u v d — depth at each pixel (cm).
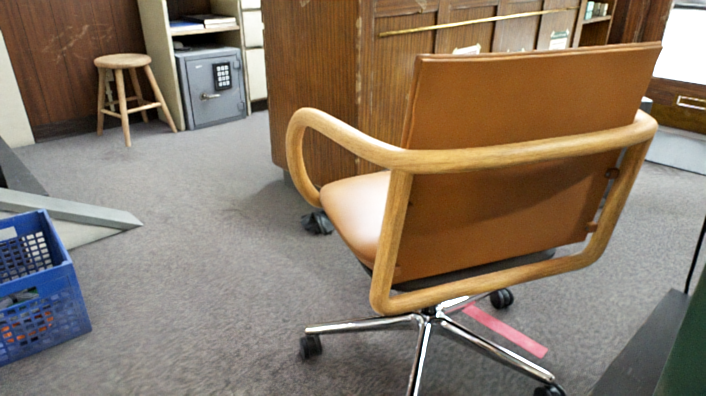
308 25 181.4
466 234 90.6
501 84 73.5
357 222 102.7
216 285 161.3
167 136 290.5
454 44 203.4
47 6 260.2
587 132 86.3
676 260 177.2
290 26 189.5
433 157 71.2
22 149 269.3
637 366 70.4
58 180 233.6
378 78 178.9
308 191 115.1
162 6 266.8
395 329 131.4
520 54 72.7
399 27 177.6
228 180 235.4
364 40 166.0
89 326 140.3
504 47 230.7
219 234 190.3
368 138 76.7
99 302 152.9
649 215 207.8
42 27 261.8
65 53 273.2
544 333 142.3
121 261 173.2
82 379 125.4
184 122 301.4
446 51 201.3
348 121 181.3
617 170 93.6
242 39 305.8
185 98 289.9
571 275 168.2
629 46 79.5
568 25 268.0
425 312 128.2
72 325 141.7
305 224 191.1
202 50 297.4
